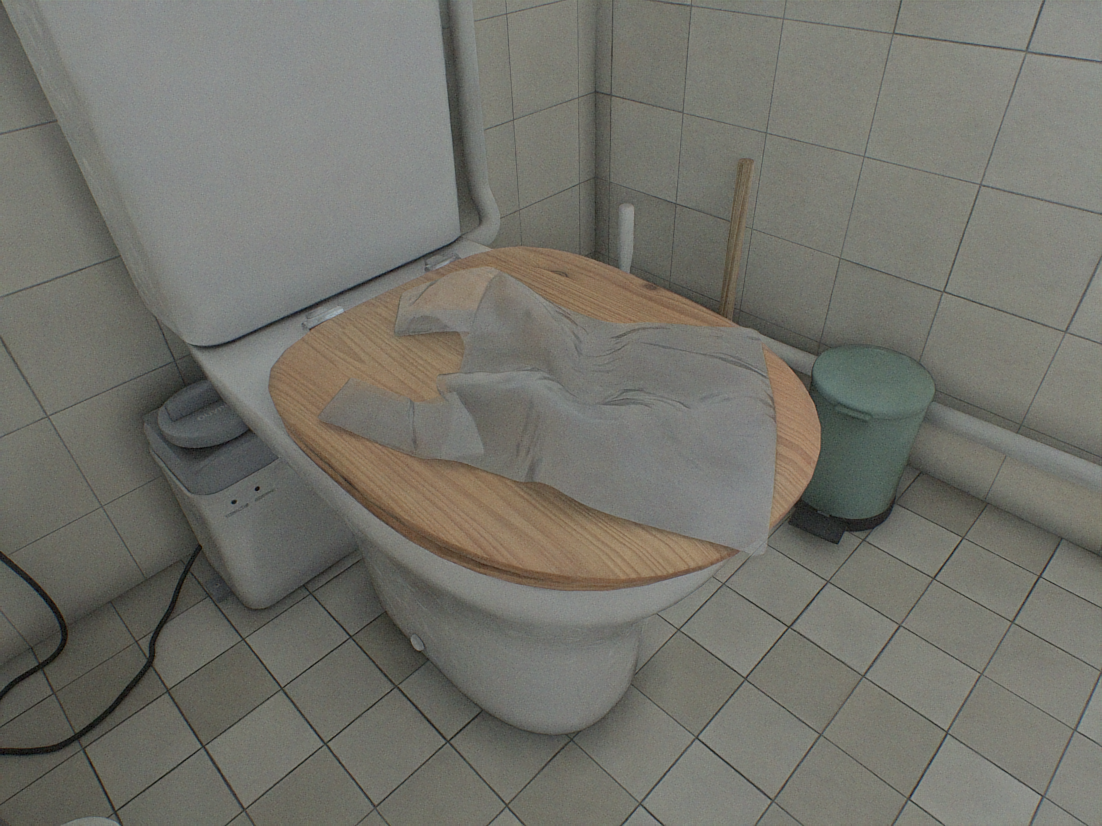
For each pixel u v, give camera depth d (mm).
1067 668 882
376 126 763
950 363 1032
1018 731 824
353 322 697
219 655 936
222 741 848
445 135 832
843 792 780
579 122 1262
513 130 1164
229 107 651
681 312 692
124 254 754
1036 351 943
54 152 743
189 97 624
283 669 918
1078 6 755
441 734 845
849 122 975
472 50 989
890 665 893
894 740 821
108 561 981
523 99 1151
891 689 869
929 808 764
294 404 605
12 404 815
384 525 562
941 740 819
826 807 769
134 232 678
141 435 938
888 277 1038
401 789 798
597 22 1187
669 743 827
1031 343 942
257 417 668
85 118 610
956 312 993
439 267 780
